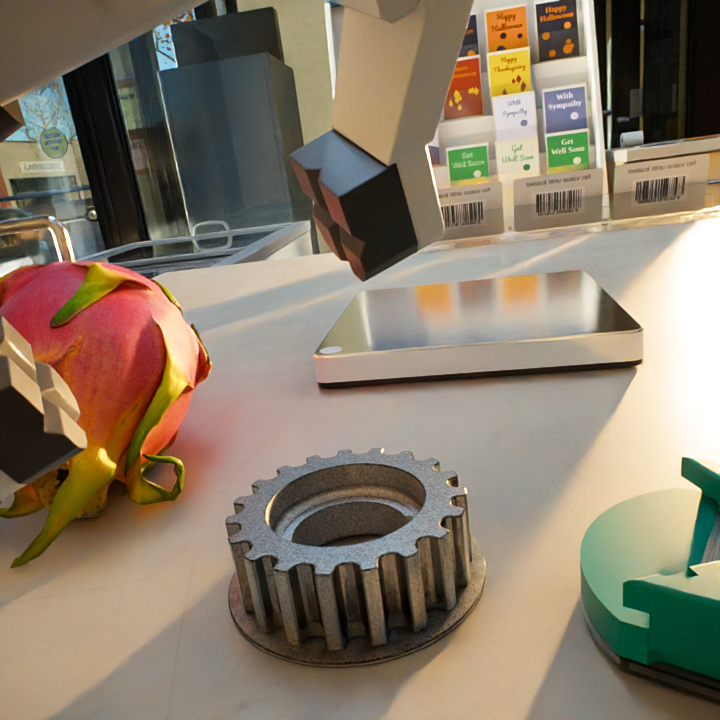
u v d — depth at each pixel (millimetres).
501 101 1968
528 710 111
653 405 223
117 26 56
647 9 2536
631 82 2674
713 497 138
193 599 153
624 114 2717
